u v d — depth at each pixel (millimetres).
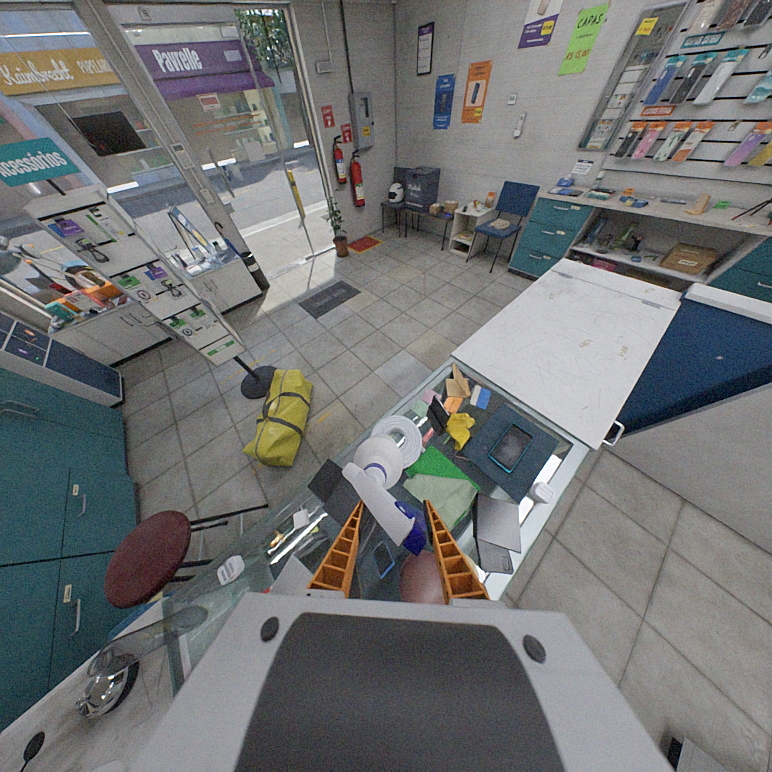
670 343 1035
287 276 3316
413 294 2731
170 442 1808
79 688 441
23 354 1536
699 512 1218
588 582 1100
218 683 57
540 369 797
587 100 1811
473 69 2215
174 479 1620
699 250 1720
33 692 733
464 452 645
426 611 73
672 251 1806
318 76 2338
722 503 1122
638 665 934
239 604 77
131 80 1685
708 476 1100
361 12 2258
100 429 1652
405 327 2379
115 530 1254
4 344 1469
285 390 1638
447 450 1084
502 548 500
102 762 386
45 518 1038
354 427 1733
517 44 1915
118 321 2194
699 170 1605
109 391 1994
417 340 2243
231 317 2805
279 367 2200
